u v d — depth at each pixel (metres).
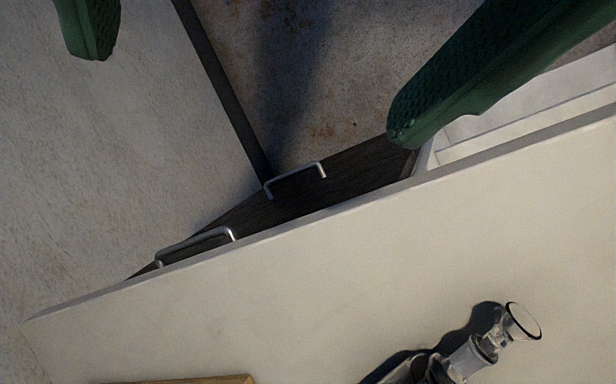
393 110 0.159
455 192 0.236
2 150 0.605
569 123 0.219
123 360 0.424
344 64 1.118
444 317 0.263
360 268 0.277
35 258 0.593
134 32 0.969
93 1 0.106
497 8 0.108
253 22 1.183
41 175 0.646
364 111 1.137
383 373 0.296
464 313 0.257
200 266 0.335
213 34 1.246
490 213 0.232
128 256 0.736
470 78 0.113
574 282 0.225
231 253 0.318
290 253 0.296
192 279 0.344
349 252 0.276
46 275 0.598
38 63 0.711
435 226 0.247
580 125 0.206
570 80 0.827
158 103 0.955
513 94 0.878
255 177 1.213
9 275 0.554
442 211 0.243
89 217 0.695
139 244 0.767
